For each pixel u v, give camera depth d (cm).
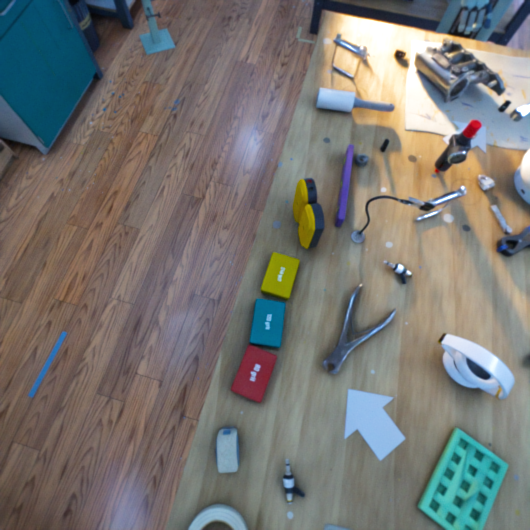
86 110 208.3
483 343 75.2
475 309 78.0
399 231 85.0
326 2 216.3
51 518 133.3
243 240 178.0
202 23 238.4
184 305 164.9
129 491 136.9
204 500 63.9
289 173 90.8
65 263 171.9
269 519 62.9
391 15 213.0
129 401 149.0
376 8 211.3
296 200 79.7
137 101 211.5
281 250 82.7
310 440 67.8
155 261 173.0
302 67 224.2
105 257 173.4
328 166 91.8
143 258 173.5
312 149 93.8
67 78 189.0
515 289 79.9
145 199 186.1
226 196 187.5
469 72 92.5
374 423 69.0
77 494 136.3
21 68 160.1
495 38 209.1
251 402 70.2
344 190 84.2
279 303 75.3
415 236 84.6
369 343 74.9
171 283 168.9
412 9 210.4
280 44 231.8
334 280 80.1
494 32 206.3
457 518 62.4
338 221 82.6
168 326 161.1
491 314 77.6
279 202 87.5
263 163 195.9
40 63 169.5
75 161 194.6
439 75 97.1
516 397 71.2
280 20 240.6
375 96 101.2
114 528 132.4
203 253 175.0
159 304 164.9
